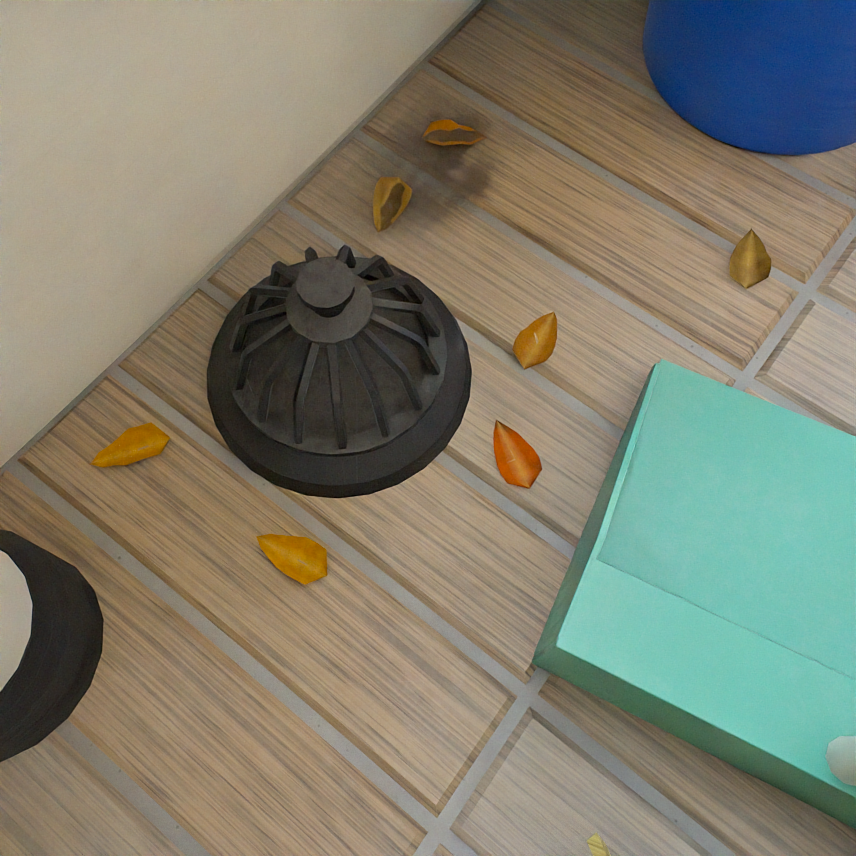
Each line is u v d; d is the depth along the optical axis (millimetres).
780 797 389
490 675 410
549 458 451
